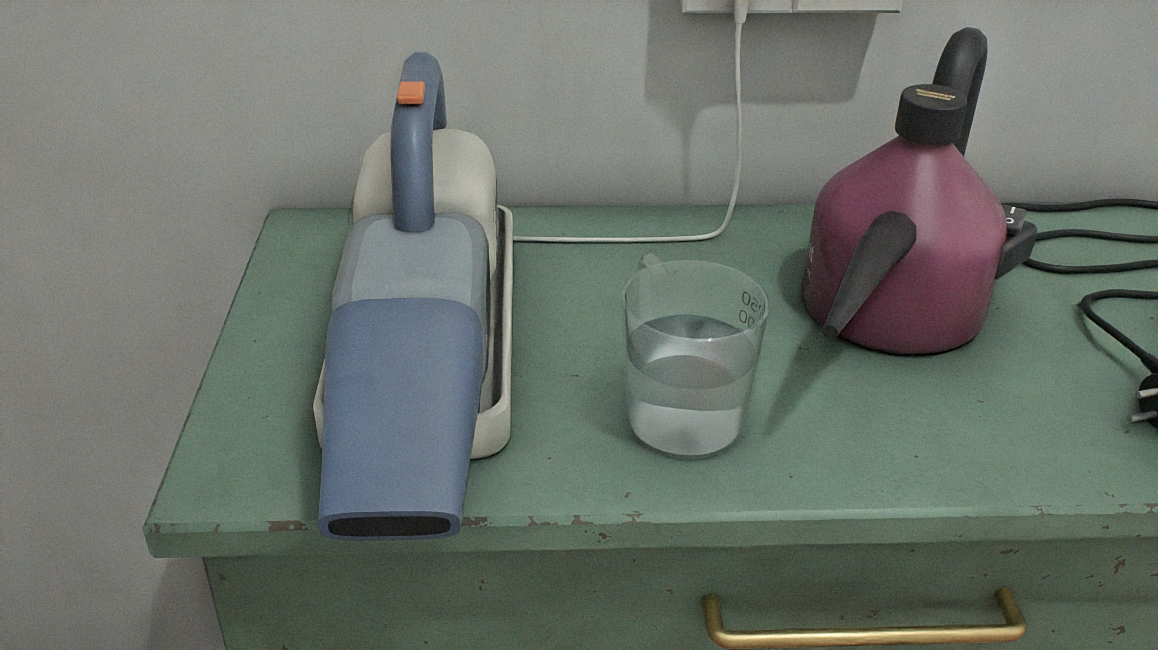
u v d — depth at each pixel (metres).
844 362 0.762
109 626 1.229
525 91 0.893
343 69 0.876
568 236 0.901
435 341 0.610
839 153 0.935
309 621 0.701
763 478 0.663
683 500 0.647
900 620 0.724
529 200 0.949
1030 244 0.775
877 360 0.764
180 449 0.679
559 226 0.914
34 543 1.153
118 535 1.151
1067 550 0.692
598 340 0.780
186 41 0.858
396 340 0.610
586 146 0.922
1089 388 0.741
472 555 0.674
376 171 0.740
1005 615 0.696
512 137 0.915
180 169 0.919
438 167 0.741
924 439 0.695
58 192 0.927
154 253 0.963
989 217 0.736
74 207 0.935
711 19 0.865
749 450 0.684
